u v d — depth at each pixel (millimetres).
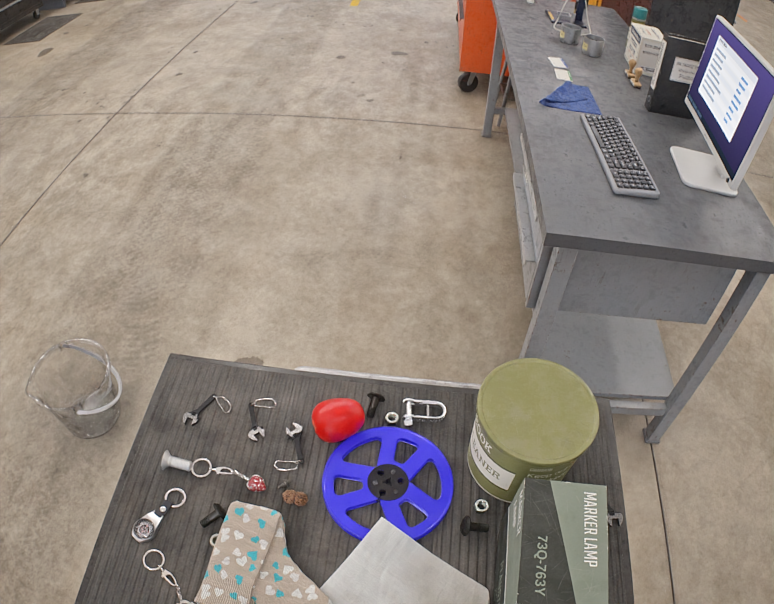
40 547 1506
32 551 1491
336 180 2999
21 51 4837
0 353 2072
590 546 536
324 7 5347
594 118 1647
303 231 2682
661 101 1735
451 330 2255
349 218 2761
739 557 1516
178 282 2413
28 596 1380
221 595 600
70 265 2478
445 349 2184
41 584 1416
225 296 2360
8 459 1723
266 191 2917
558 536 546
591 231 1260
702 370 1566
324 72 4065
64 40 4956
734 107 1249
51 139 3388
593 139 1560
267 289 2396
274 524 655
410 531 678
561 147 1537
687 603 1424
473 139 3368
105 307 2290
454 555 665
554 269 1362
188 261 2514
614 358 1878
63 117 3623
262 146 3253
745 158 1170
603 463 759
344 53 4362
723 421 1921
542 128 1615
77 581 1444
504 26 2328
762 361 2137
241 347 2164
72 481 1695
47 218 2746
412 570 649
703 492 1708
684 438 1875
